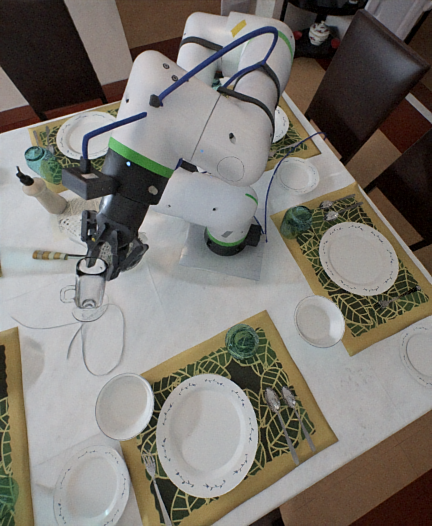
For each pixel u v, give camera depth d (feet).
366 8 5.786
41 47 3.316
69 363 2.061
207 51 1.771
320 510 3.618
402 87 2.713
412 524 3.578
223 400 1.959
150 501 1.732
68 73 3.678
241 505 1.739
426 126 6.620
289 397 1.983
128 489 1.718
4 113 6.120
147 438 1.869
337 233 2.507
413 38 8.137
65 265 2.383
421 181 2.980
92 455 1.796
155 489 1.757
